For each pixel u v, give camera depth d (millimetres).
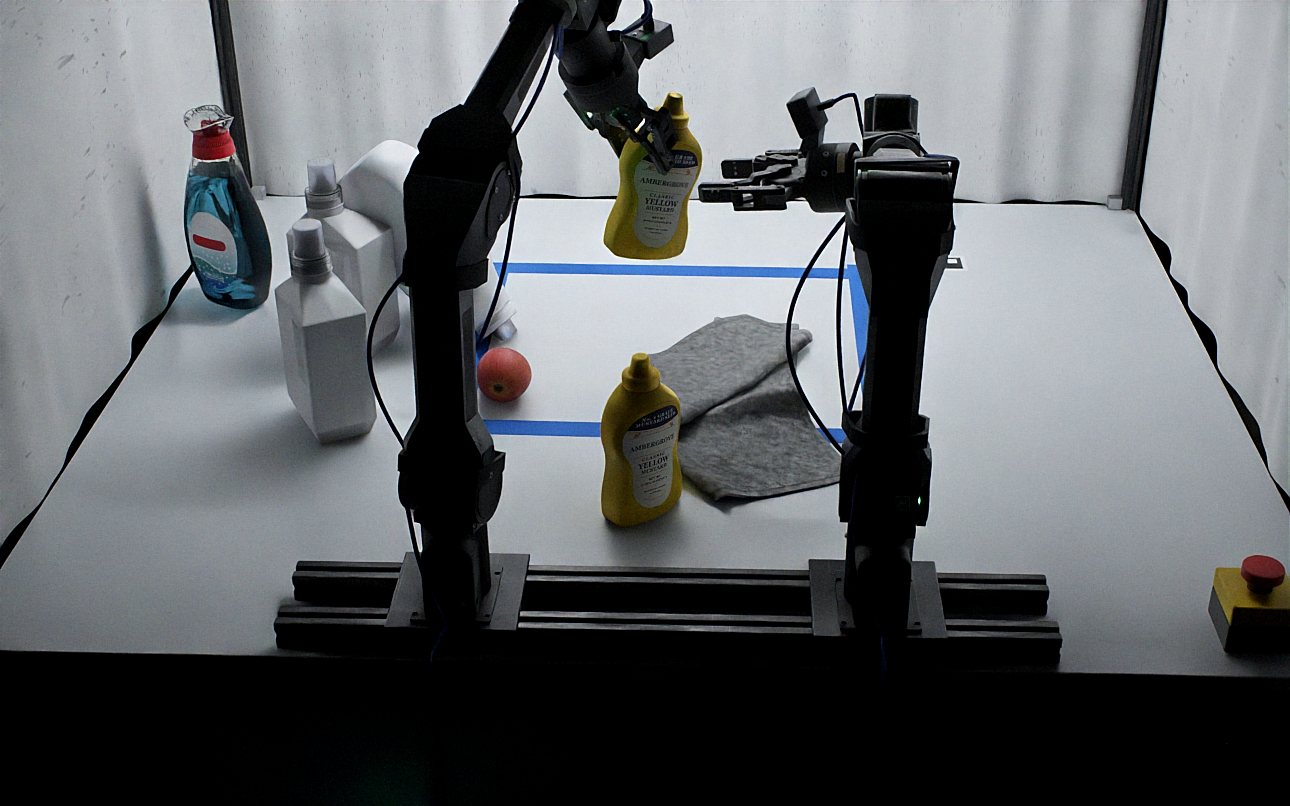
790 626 1633
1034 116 2539
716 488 1866
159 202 2294
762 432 1981
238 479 1917
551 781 2329
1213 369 2128
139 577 1754
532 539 1809
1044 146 2554
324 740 2405
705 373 2098
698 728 2422
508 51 1573
